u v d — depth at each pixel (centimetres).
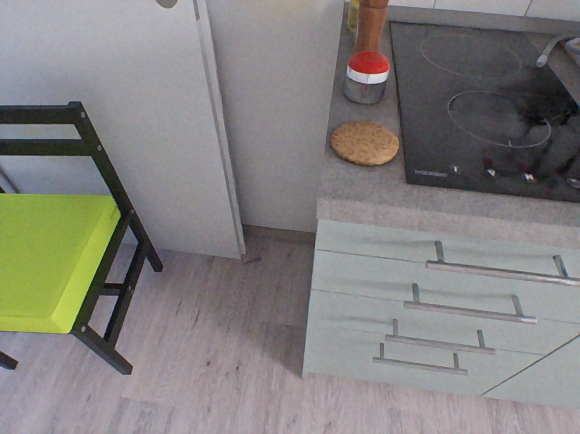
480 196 40.3
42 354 115.2
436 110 51.4
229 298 130.1
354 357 84.5
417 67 60.5
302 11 80.9
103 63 82.7
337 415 104.4
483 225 39.1
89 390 108.0
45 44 80.9
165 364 113.9
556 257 45.2
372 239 48.7
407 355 78.7
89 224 94.2
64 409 104.2
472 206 39.2
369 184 41.4
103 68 83.8
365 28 54.6
